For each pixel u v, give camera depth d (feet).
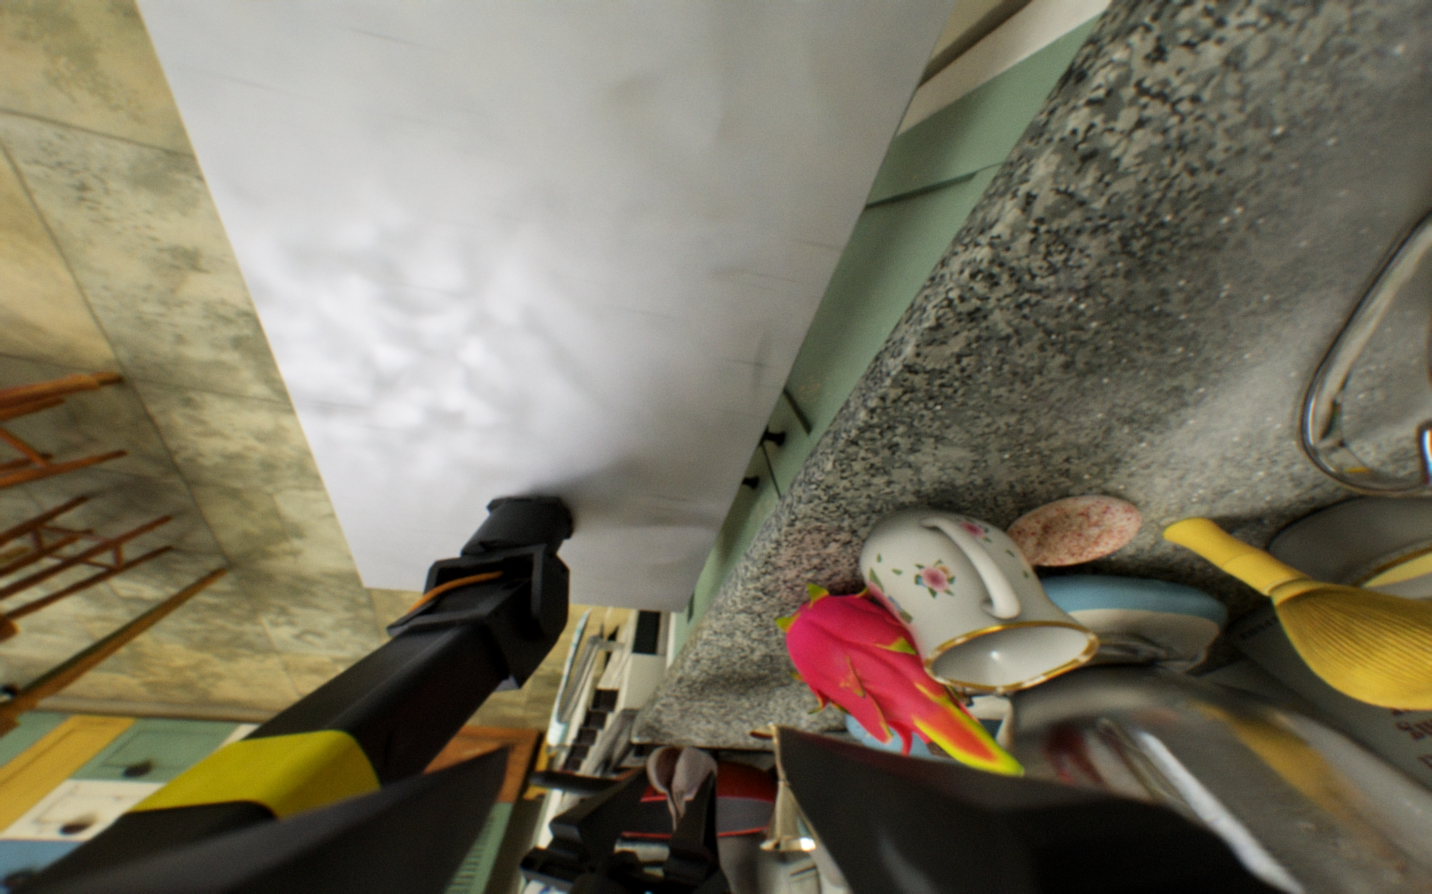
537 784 1.215
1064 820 0.174
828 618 0.892
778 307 0.790
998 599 0.529
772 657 1.228
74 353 3.438
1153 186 0.503
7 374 3.539
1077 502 0.811
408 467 1.011
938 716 0.739
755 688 1.358
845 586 1.010
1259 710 0.705
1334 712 0.960
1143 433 0.738
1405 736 0.868
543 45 0.561
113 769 6.579
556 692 7.674
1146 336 0.624
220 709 7.652
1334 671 0.628
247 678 7.052
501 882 7.484
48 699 7.219
